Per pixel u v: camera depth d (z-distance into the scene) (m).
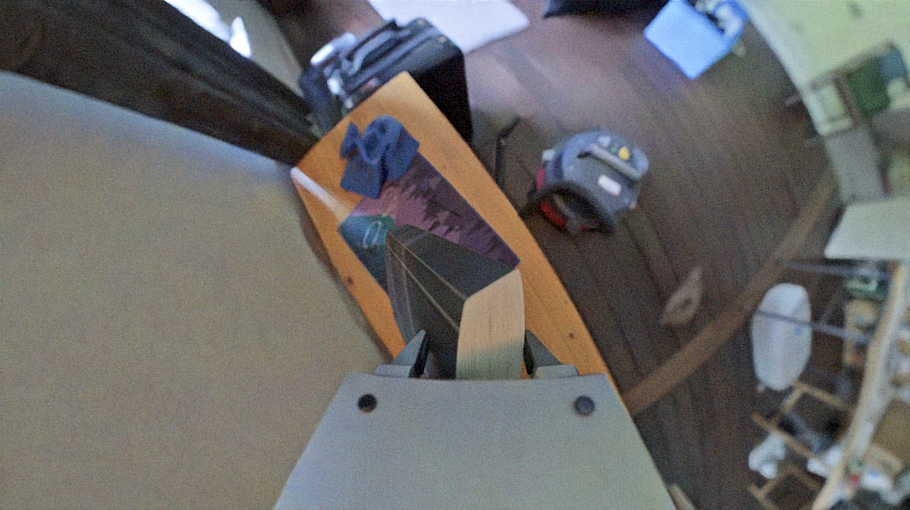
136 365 0.084
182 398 0.111
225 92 0.209
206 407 0.127
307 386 0.255
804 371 0.630
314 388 0.263
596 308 0.887
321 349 0.319
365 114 0.387
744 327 0.754
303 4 0.960
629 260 0.851
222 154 0.286
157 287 0.130
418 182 0.382
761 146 0.643
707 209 0.762
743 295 0.748
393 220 0.393
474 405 0.053
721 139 0.705
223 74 0.215
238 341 0.200
